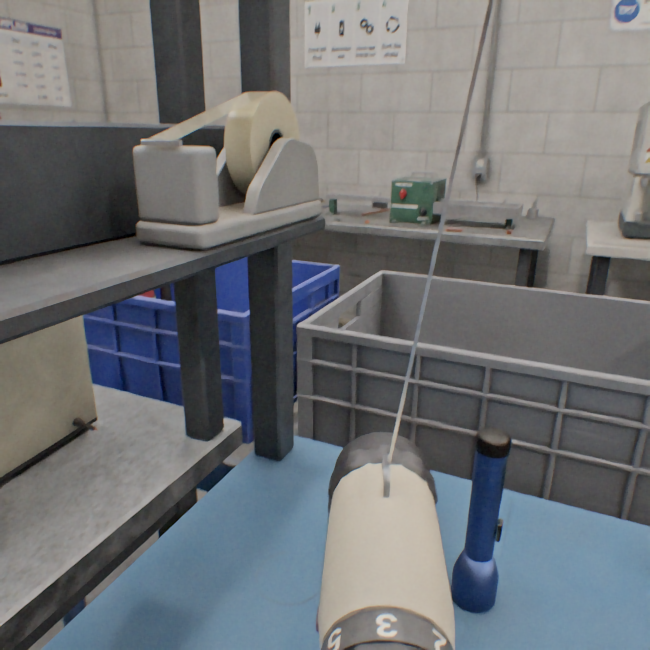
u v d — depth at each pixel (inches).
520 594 19.56
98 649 17.28
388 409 31.28
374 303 43.24
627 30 97.01
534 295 39.77
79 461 27.01
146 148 14.82
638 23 96.07
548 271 114.83
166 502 25.58
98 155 15.38
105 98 148.68
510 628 18.21
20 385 25.22
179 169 14.52
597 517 23.55
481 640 17.76
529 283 110.51
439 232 8.23
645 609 19.01
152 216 15.38
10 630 18.63
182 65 22.79
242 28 21.15
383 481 10.31
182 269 14.28
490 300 41.21
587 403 26.52
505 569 20.67
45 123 13.79
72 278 12.22
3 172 12.92
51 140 13.96
